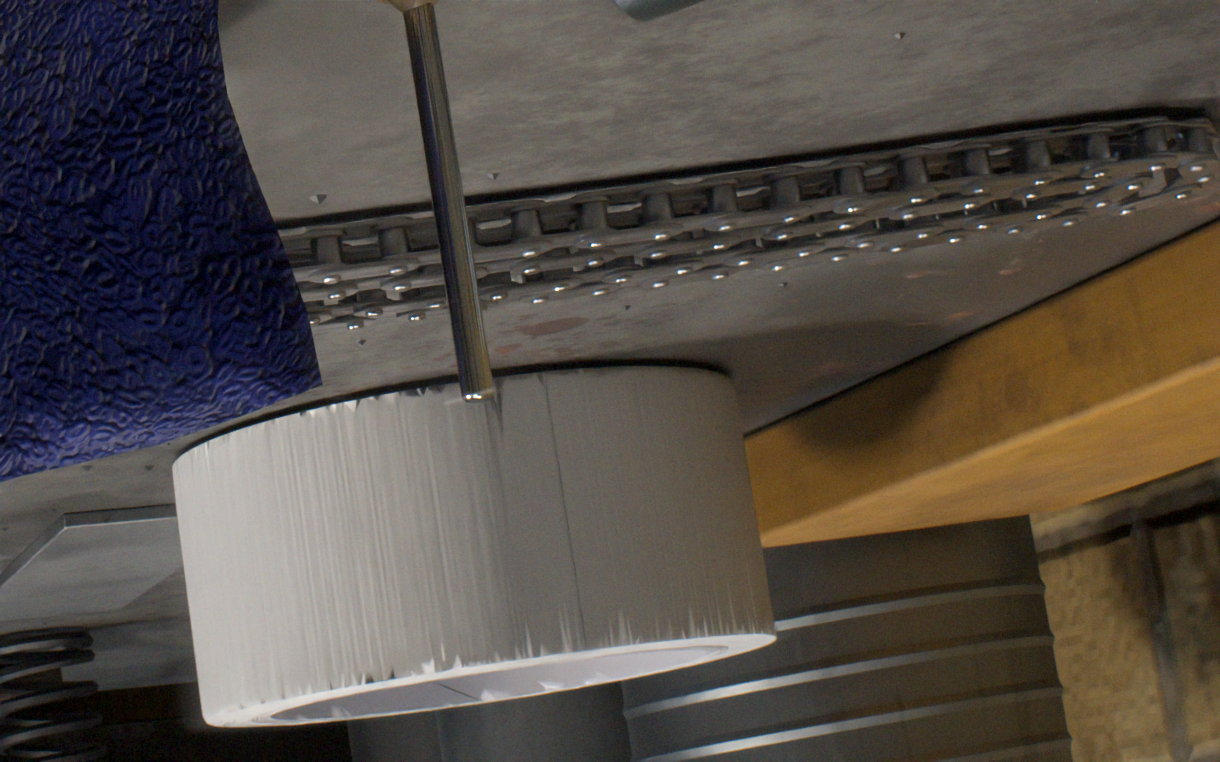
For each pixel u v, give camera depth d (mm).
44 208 186
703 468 439
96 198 188
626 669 488
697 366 454
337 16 249
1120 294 419
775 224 328
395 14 251
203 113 196
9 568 579
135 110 191
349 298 346
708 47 274
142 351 190
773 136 312
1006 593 575
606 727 686
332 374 415
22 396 185
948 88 302
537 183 318
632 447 430
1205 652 646
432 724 768
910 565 567
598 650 417
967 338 461
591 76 278
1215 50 303
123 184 190
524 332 404
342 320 344
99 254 188
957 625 564
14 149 183
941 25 278
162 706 1400
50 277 186
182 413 193
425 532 422
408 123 286
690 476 436
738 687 568
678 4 222
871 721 555
